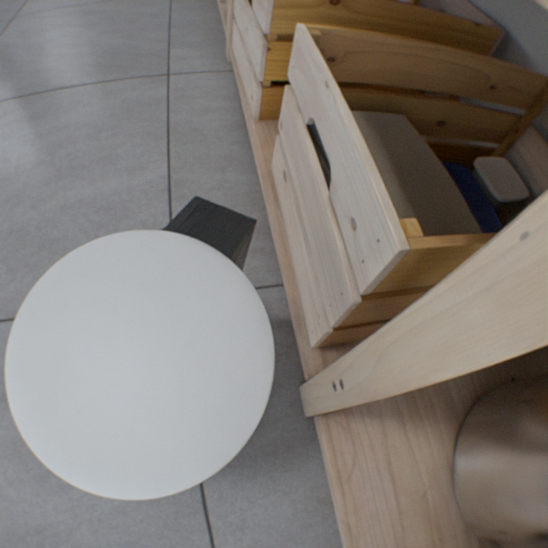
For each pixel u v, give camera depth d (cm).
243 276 21.5
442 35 47.8
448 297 14.2
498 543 29.8
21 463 35.5
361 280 26.2
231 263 21.8
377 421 39.6
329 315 34.5
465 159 58.5
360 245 25.7
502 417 33.2
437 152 55.8
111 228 52.5
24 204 52.3
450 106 45.9
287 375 46.3
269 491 39.2
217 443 16.8
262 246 54.6
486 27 46.3
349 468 36.7
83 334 18.0
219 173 60.2
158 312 19.2
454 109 46.5
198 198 25.4
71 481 14.9
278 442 42.2
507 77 40.7
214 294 20.3
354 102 43.9
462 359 13.6
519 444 28.2
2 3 90.8
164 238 21.7
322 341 40.2
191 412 17.1
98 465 15.3
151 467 15.7
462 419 40.8
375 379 22.4
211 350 18.8
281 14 41.6
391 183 36.2
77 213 52.9
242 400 18.0
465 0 52.3
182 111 66.9
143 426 16.4
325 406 34.6
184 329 19.0
